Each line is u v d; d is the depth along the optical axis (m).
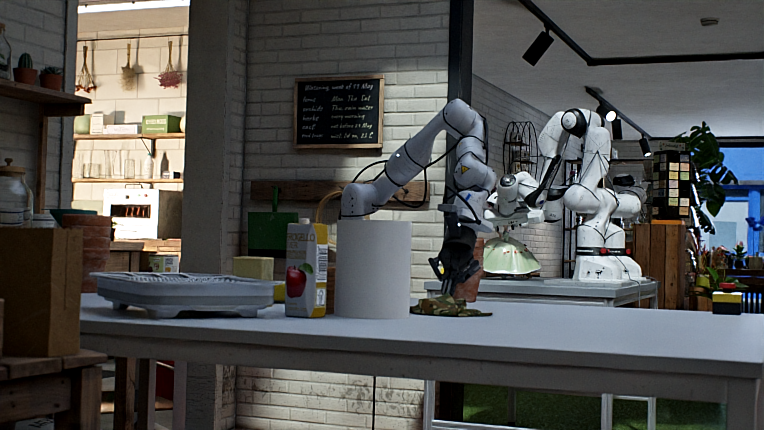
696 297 7.864
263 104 5.096
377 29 4.888
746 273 12.292
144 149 8.137
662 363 1.547
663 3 6.033
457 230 2.417
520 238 10.182
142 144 8.144
